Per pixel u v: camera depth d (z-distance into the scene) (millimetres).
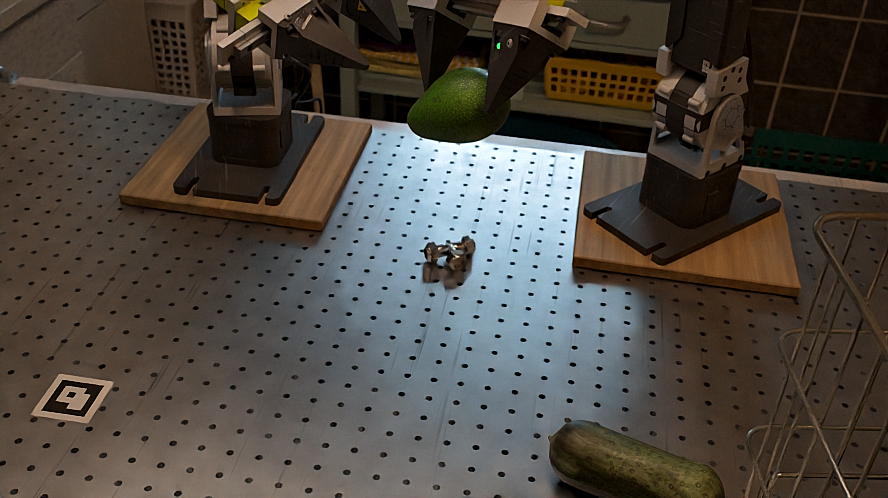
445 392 868
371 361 898
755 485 794
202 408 837
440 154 1227
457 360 904
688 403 871
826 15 2436
